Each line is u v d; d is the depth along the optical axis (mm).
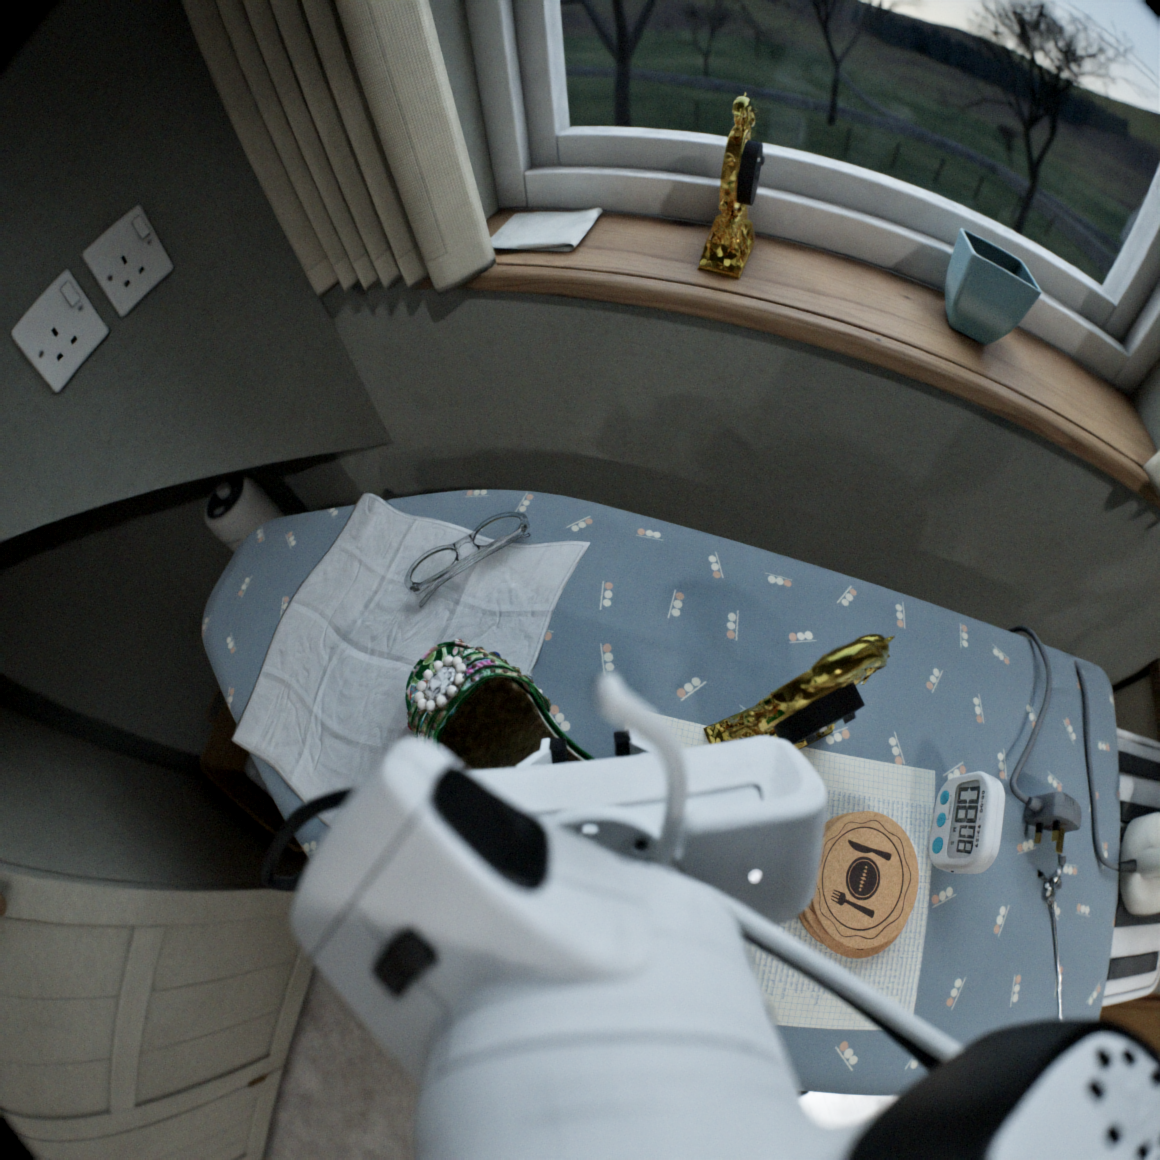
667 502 697
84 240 197
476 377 602
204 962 541
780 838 135
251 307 435
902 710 348
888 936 251
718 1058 55
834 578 412
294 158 294
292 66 213
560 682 380
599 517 456
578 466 698
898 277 417
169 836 624
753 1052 58
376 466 910
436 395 660
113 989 328
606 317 461
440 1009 72
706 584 415
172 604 915
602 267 416
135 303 281
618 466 667
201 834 733
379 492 1010
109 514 689
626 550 436
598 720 364
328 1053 822
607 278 404
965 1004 228
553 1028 59
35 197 118
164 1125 314
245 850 813
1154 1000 342
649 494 696
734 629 394
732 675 375
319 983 917
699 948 80
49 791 400
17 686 480
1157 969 174
